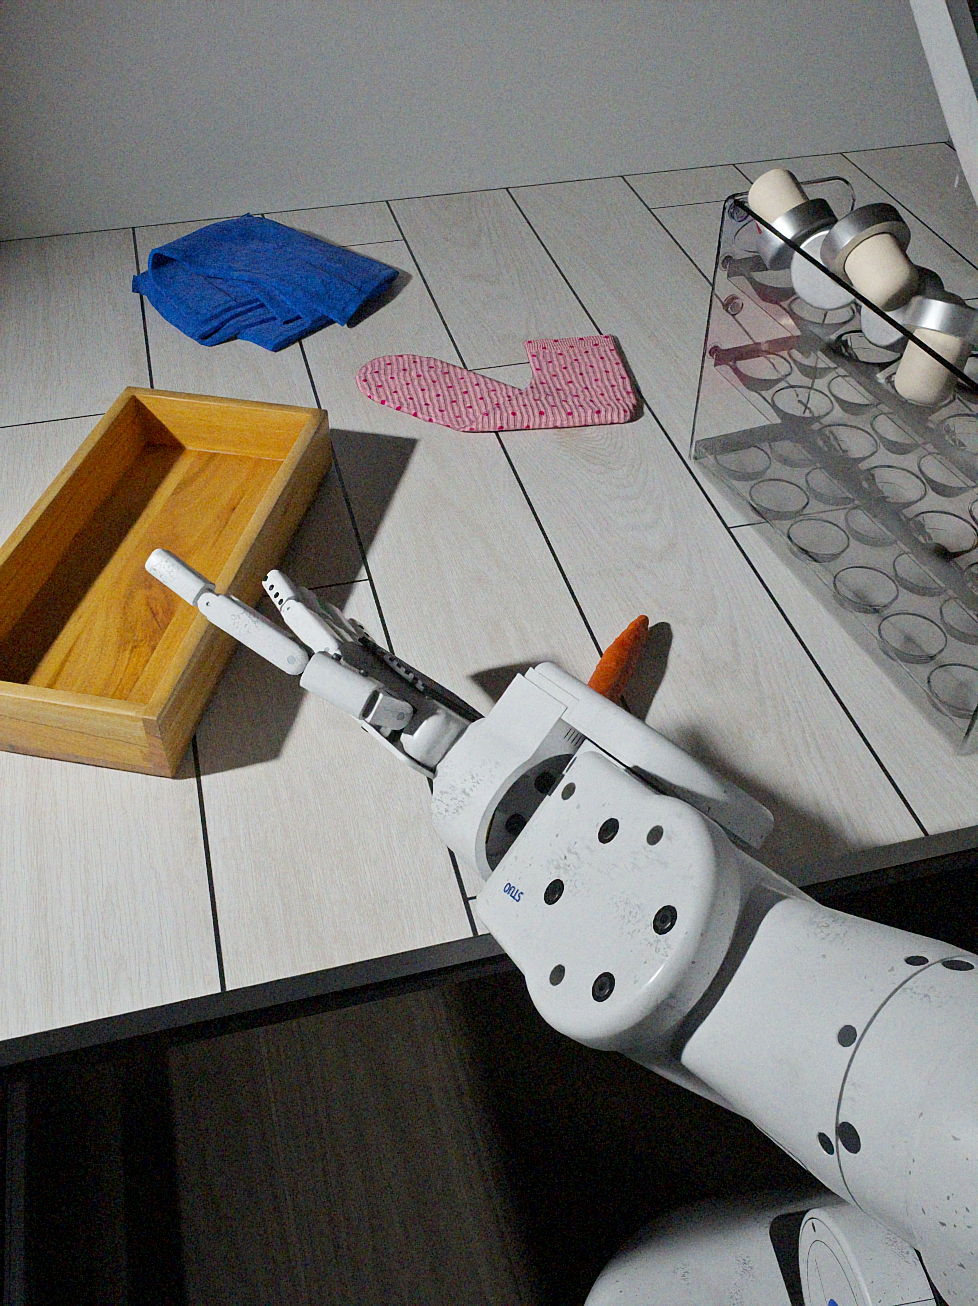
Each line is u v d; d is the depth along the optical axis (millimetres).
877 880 698
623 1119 1292
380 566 821
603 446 924
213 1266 1184
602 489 885
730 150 1295
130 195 1170
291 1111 1297
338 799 676
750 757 700
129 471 880
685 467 905
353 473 898
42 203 1155
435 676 746
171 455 895
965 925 1467
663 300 1089
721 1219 847
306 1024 1370
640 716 722
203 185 1181
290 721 719
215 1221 1215
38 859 646
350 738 709
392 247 1163
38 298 1088
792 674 748
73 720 664
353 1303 1161
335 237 1177
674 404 967
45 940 610
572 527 853
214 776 688
